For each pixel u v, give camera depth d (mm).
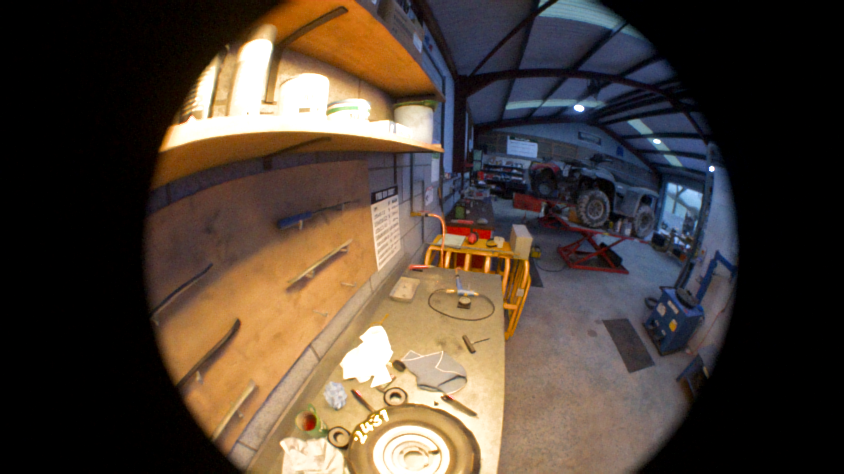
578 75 2368
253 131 123
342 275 687
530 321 2088
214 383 154
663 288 1532
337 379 587
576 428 865
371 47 332
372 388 580
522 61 2520
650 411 640
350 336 748
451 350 769
